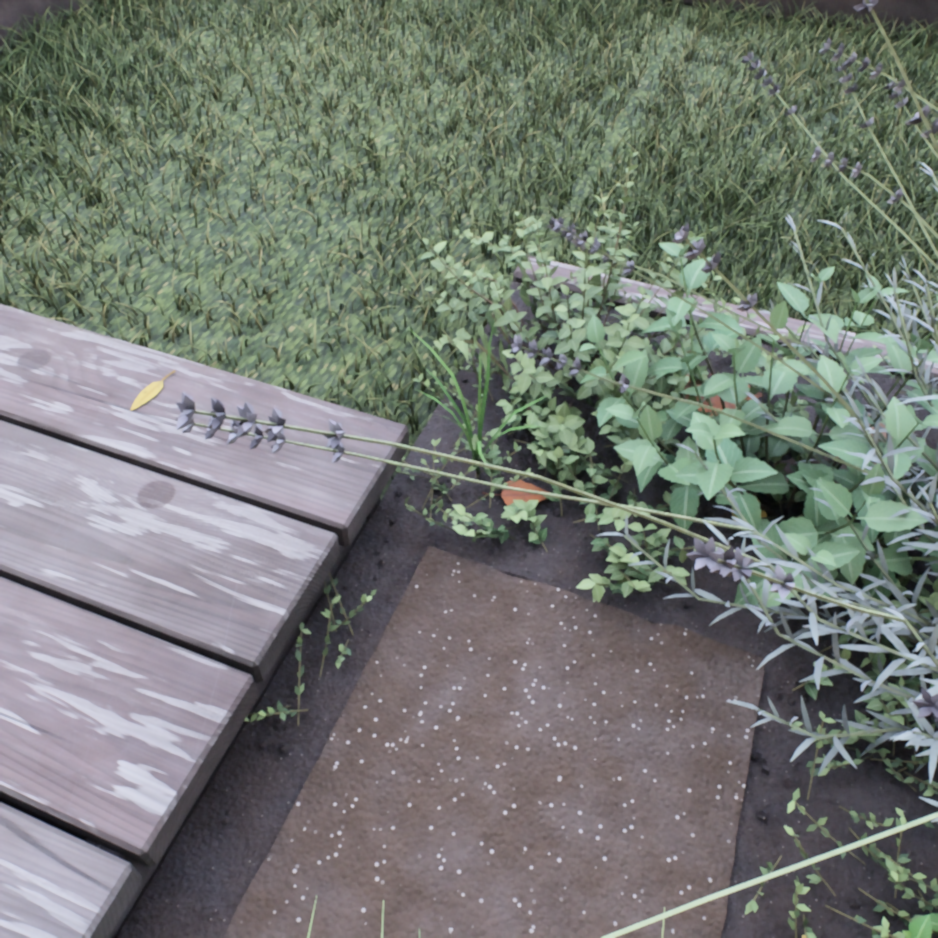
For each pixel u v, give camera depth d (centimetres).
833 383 60.9
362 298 100.2
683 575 63.7
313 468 64.2
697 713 59.7
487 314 76.9
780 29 159.3
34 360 71.8
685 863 52.6
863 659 63.1
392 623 63.8
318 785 55.6
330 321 98.7
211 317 97.9
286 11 155.4
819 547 54.5
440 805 54.7
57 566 57.5
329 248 109.0
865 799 55.8
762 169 118.6
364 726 58.1
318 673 61.0
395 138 128.8
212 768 50.4
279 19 161.5
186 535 59.6
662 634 63.8
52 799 46.9
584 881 52.0
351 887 51.2
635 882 51.8
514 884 51.5
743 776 56.4
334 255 106.4
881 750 55.7
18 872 44.3
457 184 121.0
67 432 66.2
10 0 146.1
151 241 107.6
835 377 61.0
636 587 62.0
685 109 139.5
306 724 58.6
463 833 53.4
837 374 61.1
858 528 63.2
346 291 102.8
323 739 57.9
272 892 50.7
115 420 67.2
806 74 150.4
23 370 70.9
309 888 51.2
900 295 100.9
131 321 97.8
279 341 96.0
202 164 119.0
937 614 55.7
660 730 58.5
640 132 133.5
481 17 156.5
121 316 98.4
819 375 43.7
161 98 129.0
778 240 112.1
